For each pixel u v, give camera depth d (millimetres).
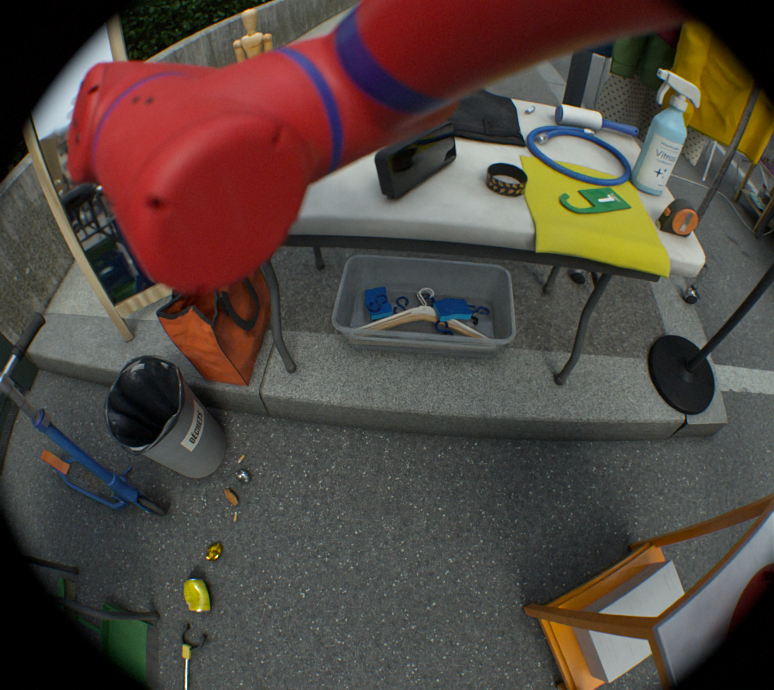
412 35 131
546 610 697
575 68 1524
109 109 153
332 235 629
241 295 980
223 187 149
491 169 590
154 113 136
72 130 179
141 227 132
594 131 754
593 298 864
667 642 292
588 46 114
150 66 179
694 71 556
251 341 1047
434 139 553
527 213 553
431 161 571
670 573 656
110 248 936
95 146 160
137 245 138
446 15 113
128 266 1007
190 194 137
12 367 492
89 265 918
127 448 739
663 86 440
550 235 526
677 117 468
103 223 875
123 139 138
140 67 174
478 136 665
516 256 630
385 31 136
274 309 936
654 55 712
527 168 625
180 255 155
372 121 205
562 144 694
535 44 115
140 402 933
